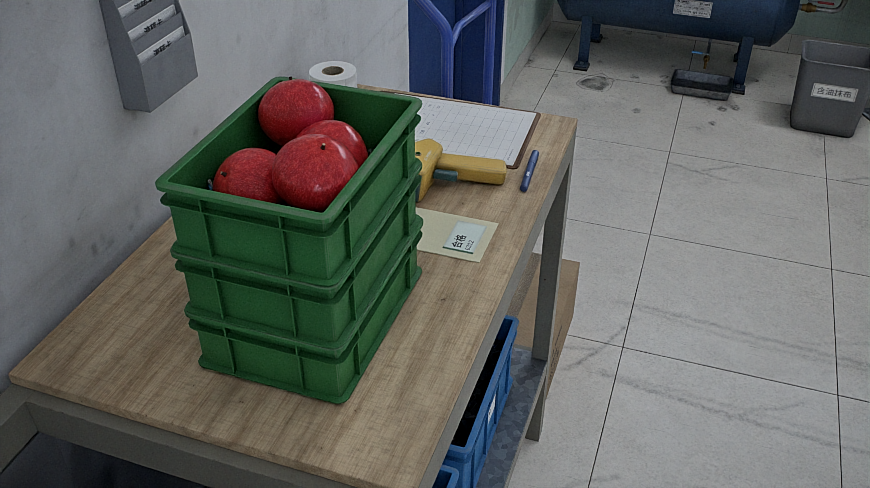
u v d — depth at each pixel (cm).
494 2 205.5
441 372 111.0
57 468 117.6
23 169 110.4
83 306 121.6
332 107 111.2
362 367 110.4
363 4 206.7
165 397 107.3
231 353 107.5
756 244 288.6
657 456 215.2
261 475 100.0
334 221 92.6
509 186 147.4
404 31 237.9
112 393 107.9
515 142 159.0
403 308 121.4
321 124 105.2
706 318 258.0
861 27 399.7
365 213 101.3
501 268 128.8
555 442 219.1
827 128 348.8
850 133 347.0
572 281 238.3
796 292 267.9
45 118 112.4
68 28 113.1
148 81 124.5
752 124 357.9
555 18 448.5
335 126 105.1
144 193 137.1
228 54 152.9
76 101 117.5
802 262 280.5
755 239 291.0
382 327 116.4
